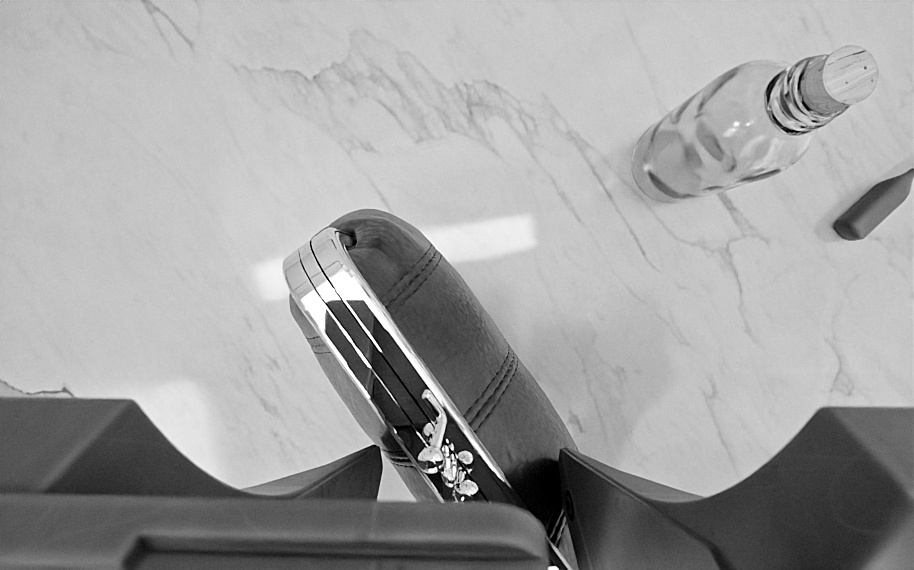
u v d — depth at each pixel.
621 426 0.228
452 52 0.215
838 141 0.220
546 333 0.225
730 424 0.229
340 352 0.119
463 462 0.121
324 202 0.219
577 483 0.126
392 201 0.219
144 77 0.214
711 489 0.231
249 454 0.227
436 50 0.215
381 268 0.135
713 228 0.222
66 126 0.215
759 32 0.217
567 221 0.221
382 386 0.120
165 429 0.225
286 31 0.214
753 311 0.225
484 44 0.215
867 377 0.228
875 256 0.224
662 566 0.076
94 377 0.223
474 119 0.217
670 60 0.217
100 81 0.214
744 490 0.056
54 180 0.217
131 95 0.215
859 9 0.217
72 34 0.212
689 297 0.225
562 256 0.222
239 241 0.220
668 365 0.227
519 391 0.155
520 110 0.217
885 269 0.225
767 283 0.225
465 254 0.222
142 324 0.222
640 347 0.226
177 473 0.053
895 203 0.211
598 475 0.108
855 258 0.224
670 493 0.089
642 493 0.088
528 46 0.216
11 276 0.219
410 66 0.215
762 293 0.225
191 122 0.216
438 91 0.216
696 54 0.217
